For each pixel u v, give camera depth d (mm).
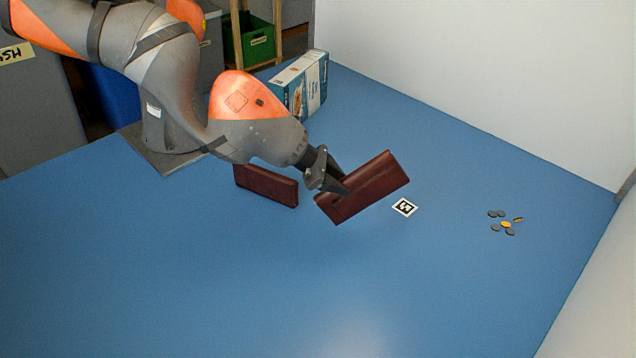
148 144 1235
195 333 822
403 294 905
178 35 670
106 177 1160
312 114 1435
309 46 1789
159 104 1147
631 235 631
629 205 899
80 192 1112
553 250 1009
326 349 806
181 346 801
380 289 913
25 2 615
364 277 935
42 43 655
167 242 993
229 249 983
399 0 1386
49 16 629
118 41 646
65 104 2028
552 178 1216
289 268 948
